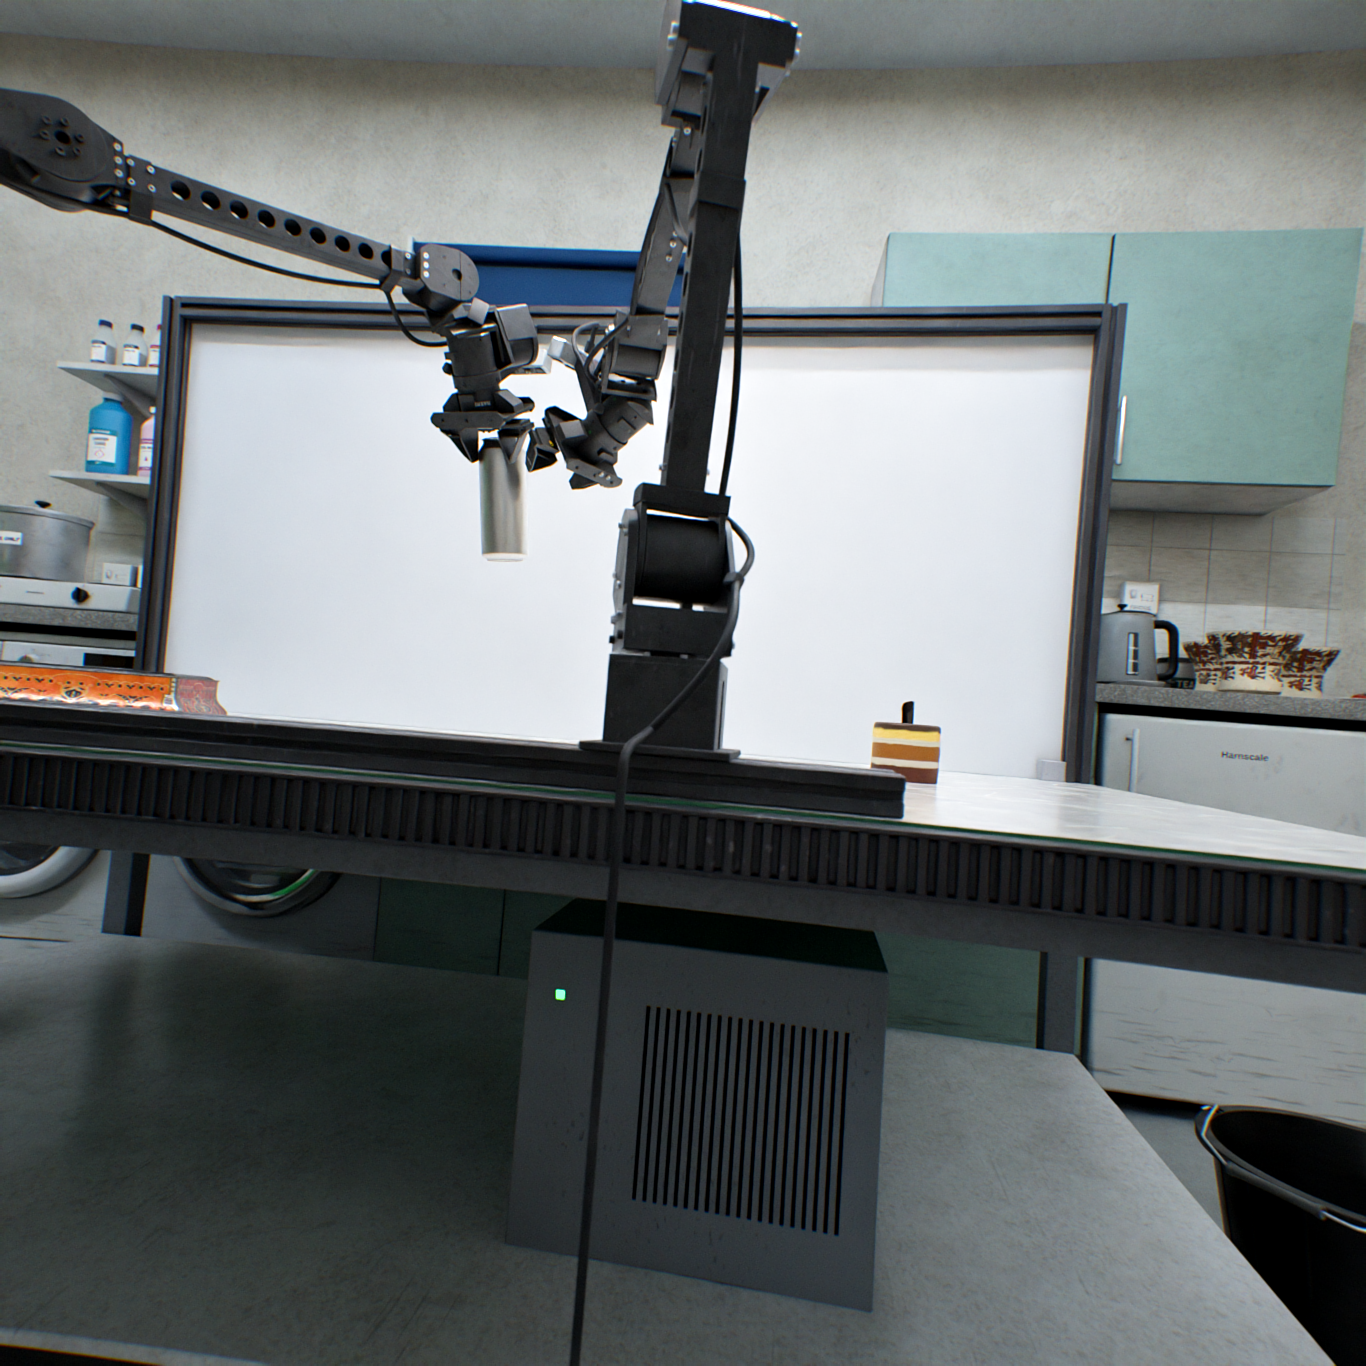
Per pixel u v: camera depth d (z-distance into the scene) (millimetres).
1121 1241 1006
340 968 1723
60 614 2200
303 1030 1402
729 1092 865
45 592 2296
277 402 1924
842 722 1721
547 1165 888
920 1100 1319
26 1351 1073
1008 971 2002
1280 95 2602
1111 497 2467
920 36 2579
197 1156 1023
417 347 1881
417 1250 876
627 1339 778
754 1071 862
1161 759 1979
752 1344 785
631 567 687
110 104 2901
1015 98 2663
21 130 872
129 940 1827
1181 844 619
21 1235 878
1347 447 2553
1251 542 2557
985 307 1673
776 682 1743
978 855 577
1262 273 2297
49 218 2907
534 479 1833
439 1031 1433
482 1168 1030
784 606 1746
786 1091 857
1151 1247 1002
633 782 654
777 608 1748
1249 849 628
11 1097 1145
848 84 2706
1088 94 2646
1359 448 2551
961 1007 2008
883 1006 847
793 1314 827
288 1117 1121
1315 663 2250
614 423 1154
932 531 1710
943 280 2363
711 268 671
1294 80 2600
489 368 1179
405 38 2739
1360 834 1942
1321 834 841
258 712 1904
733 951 874
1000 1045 1590
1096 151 2638
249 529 1923
